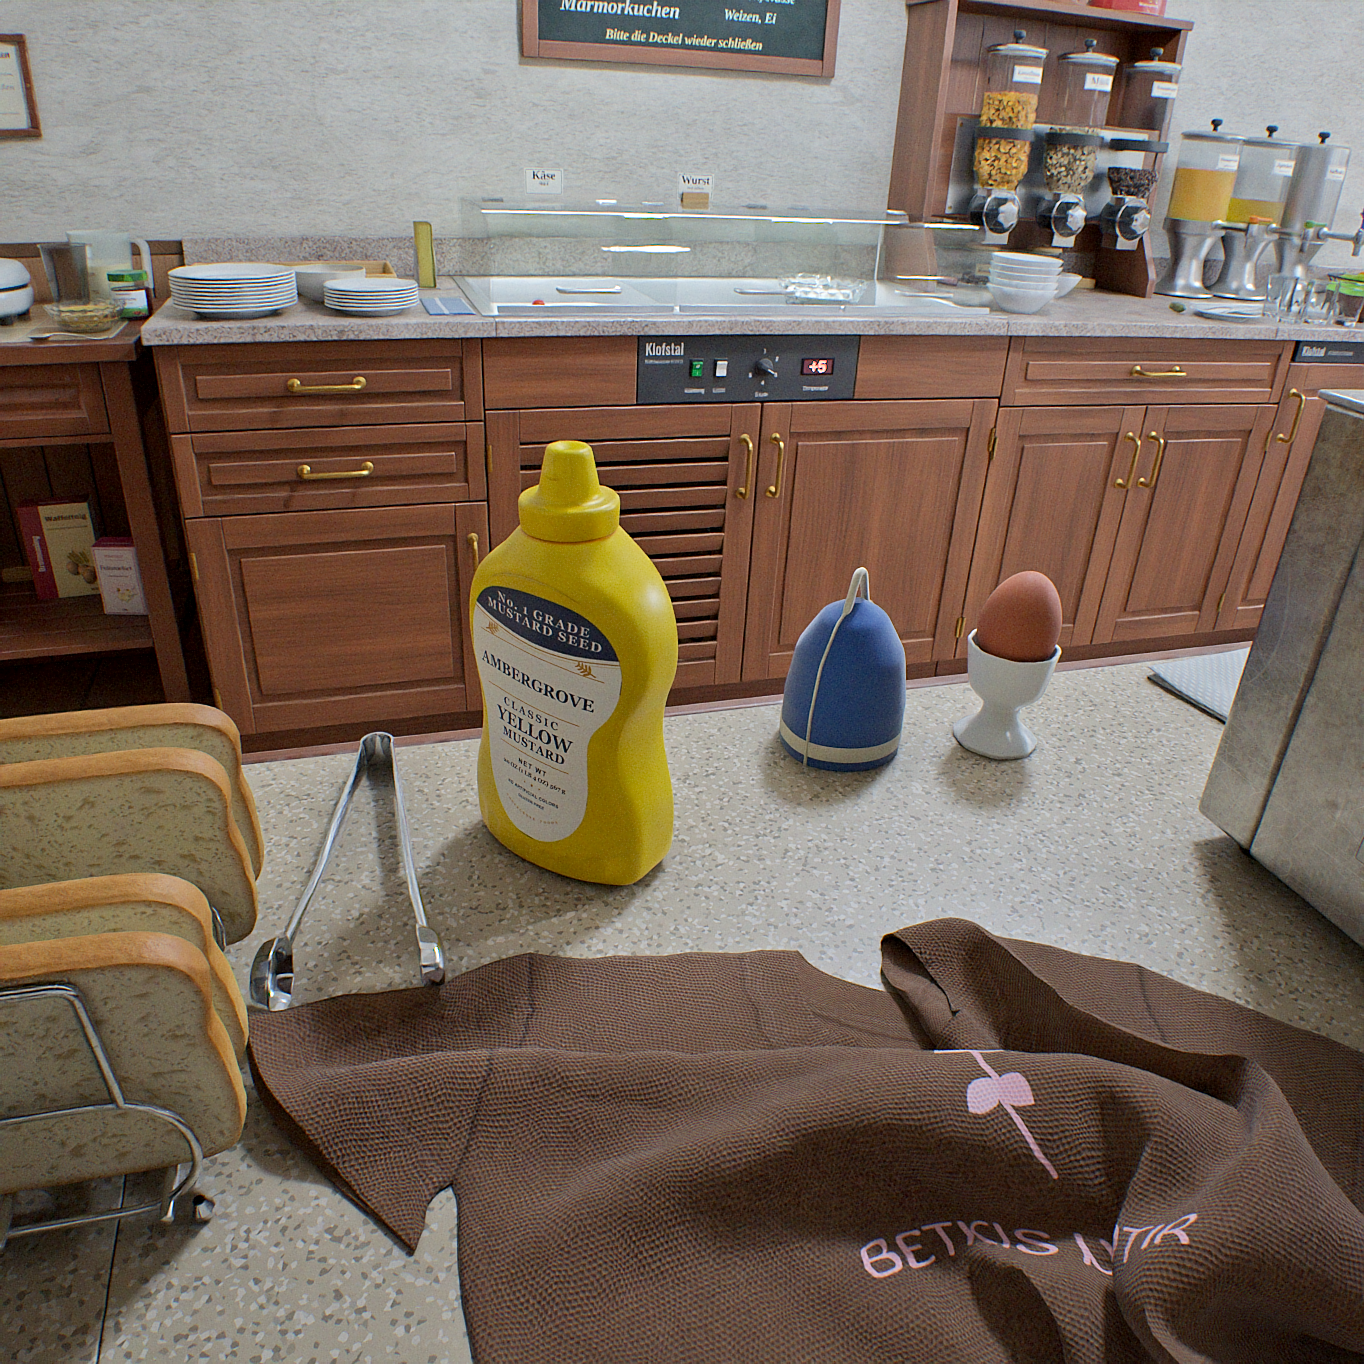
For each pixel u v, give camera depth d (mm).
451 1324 288
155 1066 286
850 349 2057
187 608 2216
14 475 2276
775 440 2083
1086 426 2307
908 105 2434
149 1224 308
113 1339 276
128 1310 284
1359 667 416
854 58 2402
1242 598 2711
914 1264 306
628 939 435
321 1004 370
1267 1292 260
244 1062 367
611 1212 308
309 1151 331
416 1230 311
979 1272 301
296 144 2154
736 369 2008
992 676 557
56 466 2295
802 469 2151
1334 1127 356
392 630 2048
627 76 2281
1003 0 2249
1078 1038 354
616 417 1983
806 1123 320
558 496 402
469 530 1999
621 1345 282
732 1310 293
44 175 2040
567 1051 362
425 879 463
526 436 1948
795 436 2118
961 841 506
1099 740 600
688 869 478
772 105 2399
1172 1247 263
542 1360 278
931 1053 343
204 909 296
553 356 1894
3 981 250
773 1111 326
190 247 2164
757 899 461
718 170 2433
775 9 2291
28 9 1904
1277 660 457
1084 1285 285
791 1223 314
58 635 2043
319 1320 286
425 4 2103
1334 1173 339
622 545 415
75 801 336
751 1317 291
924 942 424
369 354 1798
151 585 1981
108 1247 300
